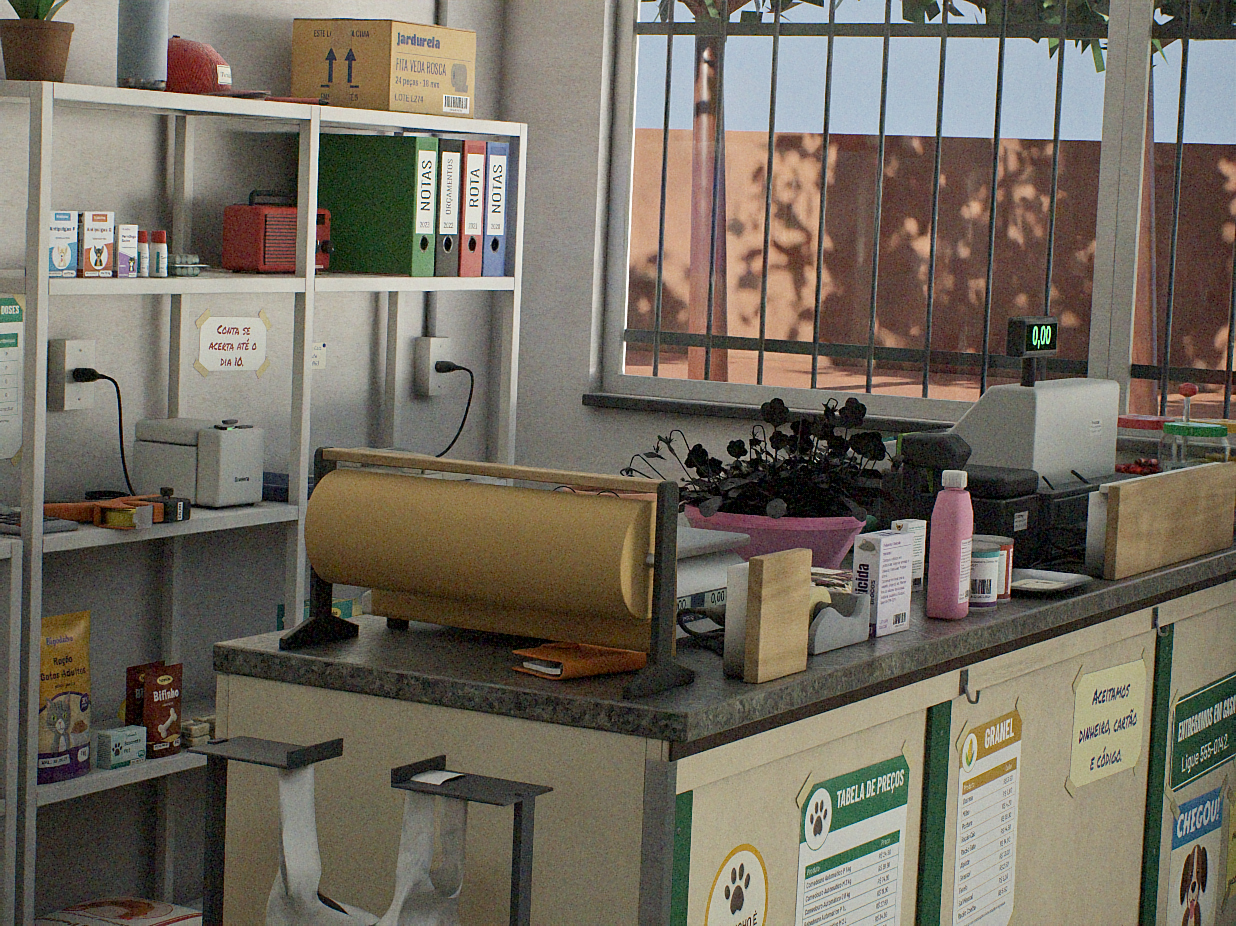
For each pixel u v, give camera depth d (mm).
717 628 3200
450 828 2788
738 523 3651
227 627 5189
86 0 4697
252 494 4768
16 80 4316
